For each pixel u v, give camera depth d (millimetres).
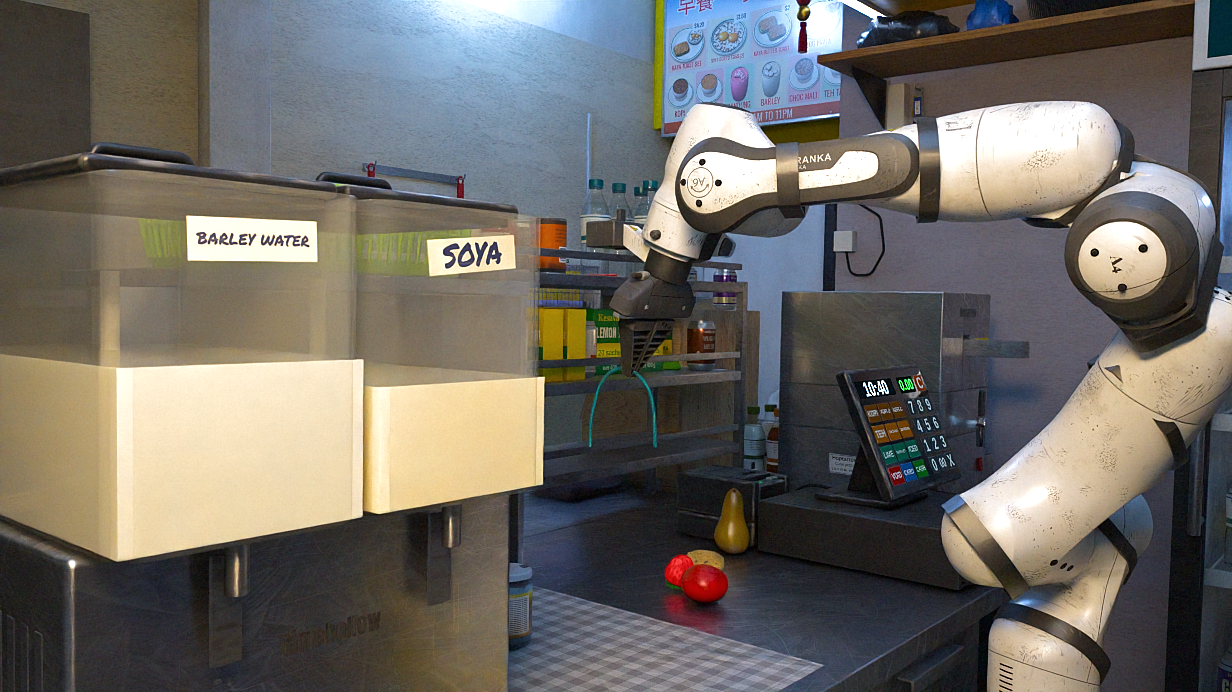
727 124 1122
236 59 2950
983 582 987
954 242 2757
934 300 2141
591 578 1733
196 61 2929
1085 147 879
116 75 2756
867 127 2914
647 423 2503
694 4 4416
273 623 790
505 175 3906
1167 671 1879
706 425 2623
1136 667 2488
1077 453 952
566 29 4136
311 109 3230
